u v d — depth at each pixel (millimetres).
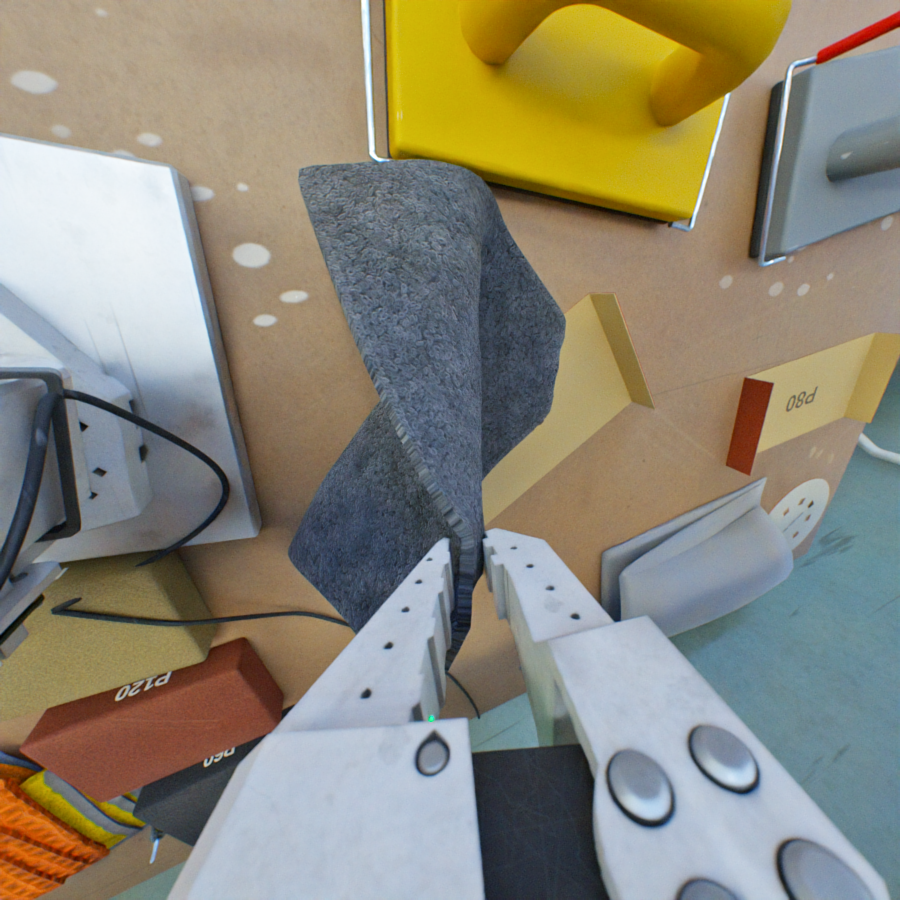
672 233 211
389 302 114
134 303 129
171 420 148
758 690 351
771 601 435
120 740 192
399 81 125
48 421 88
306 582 221
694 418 288
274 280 153
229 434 158
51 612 153
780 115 189
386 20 125
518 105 140
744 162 209
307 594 225
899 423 772
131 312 130
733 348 271
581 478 270
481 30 119
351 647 67
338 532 154
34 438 85
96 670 171
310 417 181
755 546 343
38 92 112
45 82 111
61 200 113
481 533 106
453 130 136
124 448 135
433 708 70
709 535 344
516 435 224
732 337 265
